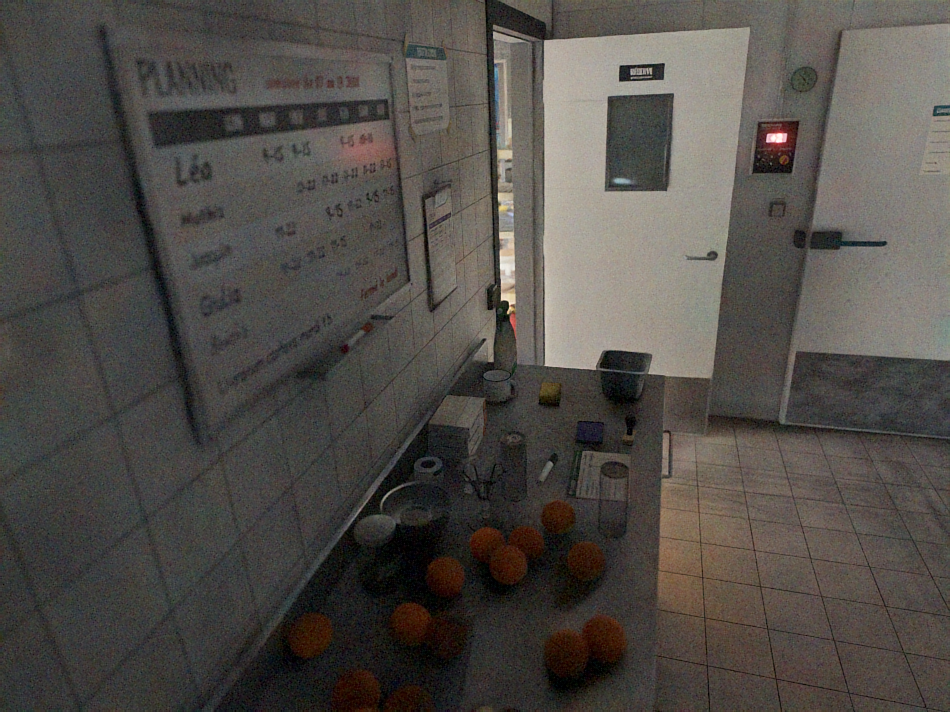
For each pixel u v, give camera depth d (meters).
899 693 1.975
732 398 3.612
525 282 3.400
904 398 3.282
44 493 0.669
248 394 0.984
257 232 0.978
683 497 2.958
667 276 3.161
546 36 3.035
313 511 1.212
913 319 3.130
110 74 0.709
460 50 1.853
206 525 0.919
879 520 2.746
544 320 3.485
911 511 2.794
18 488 0.641
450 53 1.771
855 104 2.860
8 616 0.640
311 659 1.099
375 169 1.356
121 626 0.780
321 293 1.175
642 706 0.989
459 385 1.964
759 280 3.328
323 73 1.130
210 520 0.927
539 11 2.847
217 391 0.914
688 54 2.772
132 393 0.773
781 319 3.372
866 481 3.015
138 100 0.744
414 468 1.570
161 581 0.841
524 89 3.031
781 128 2.997
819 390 3.389
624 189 3.046
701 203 2.994
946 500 2.854
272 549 1.087
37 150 0.637
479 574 1.275
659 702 1.981
